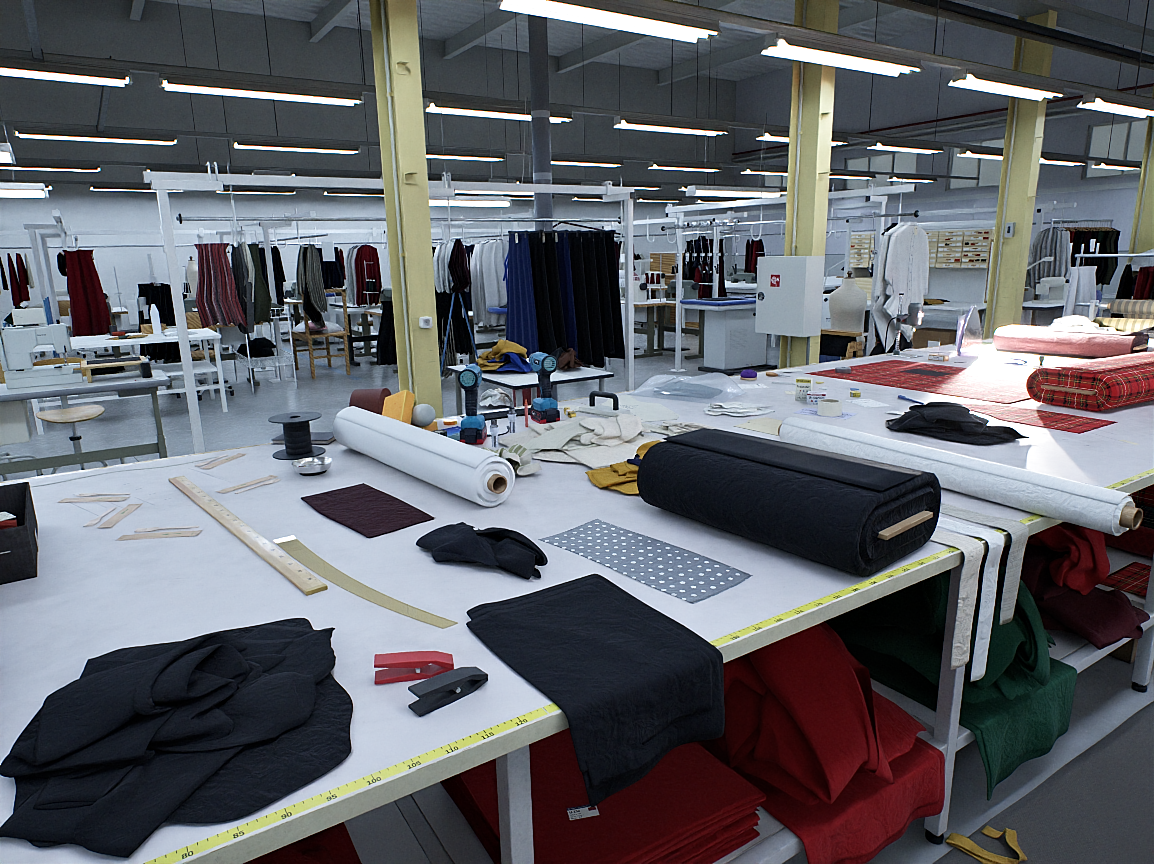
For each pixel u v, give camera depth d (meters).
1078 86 7.007
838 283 12.360
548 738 1.739
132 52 15.059
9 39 14.011
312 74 16.922
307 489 2.017
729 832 1.517
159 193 4.074
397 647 1.193
